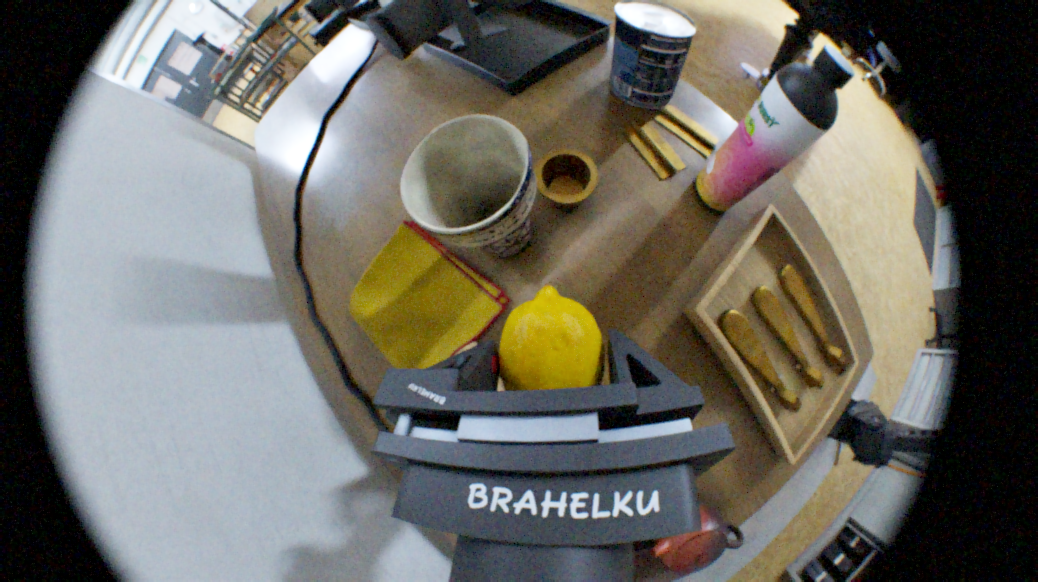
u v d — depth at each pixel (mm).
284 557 153
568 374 105
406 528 325
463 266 282
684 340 224
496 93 298
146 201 197
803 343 171
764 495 166
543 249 268
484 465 59
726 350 186
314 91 430
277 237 394
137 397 111
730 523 164
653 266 238
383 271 292
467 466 60
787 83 61
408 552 287
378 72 369
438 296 286
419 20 185
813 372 150
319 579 161
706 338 211
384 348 284
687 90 229
